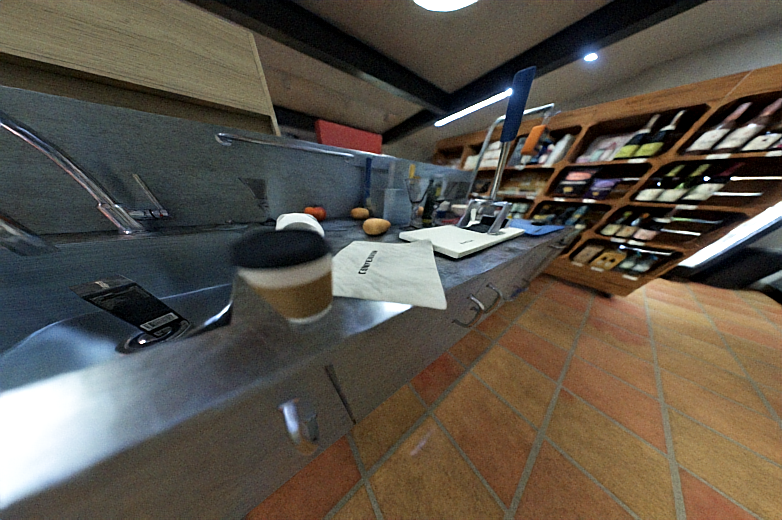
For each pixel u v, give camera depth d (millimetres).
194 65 343
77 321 325
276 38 1281
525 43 1534
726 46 1521
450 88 2139
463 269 272
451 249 303
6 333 271
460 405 677
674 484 515
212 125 365
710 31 1432
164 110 381
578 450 573
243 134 397
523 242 446
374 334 164
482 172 2090
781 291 1545
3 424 82
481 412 659
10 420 84
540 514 454
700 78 1643
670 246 1137
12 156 272
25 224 311
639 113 1049
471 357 877
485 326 1086
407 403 675
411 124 2962
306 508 446
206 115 416
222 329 141
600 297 1473
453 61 1727
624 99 1069
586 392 746
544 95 2290
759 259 1547
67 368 247
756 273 1578
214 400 95
